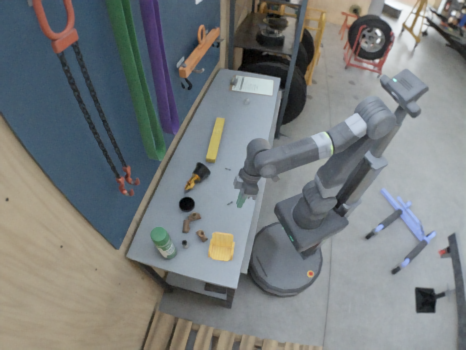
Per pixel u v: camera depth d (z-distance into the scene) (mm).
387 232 2092
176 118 1122
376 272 1856
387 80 697
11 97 367
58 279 600
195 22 1215
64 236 621
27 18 342
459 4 8051
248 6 2601
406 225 2139
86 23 511
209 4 1338
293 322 1619
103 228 807
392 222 2158
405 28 5616
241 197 858
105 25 583
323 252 1971
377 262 1912
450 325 1503
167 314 1488
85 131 629
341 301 1713
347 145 694
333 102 3269
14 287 430
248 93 1763
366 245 2012
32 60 393
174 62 1107
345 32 5144
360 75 3848
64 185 582
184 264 1007
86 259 741
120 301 1027
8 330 392
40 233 523
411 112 627
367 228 2117
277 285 1566
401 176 2521
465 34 5440
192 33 1219
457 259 1390
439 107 3536
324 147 689
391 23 6386
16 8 308
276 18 2583
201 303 1683
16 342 411
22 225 460
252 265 1650
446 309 1600
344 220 1138
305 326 1599
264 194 2303
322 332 1568
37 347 487
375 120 624
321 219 1039
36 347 483
